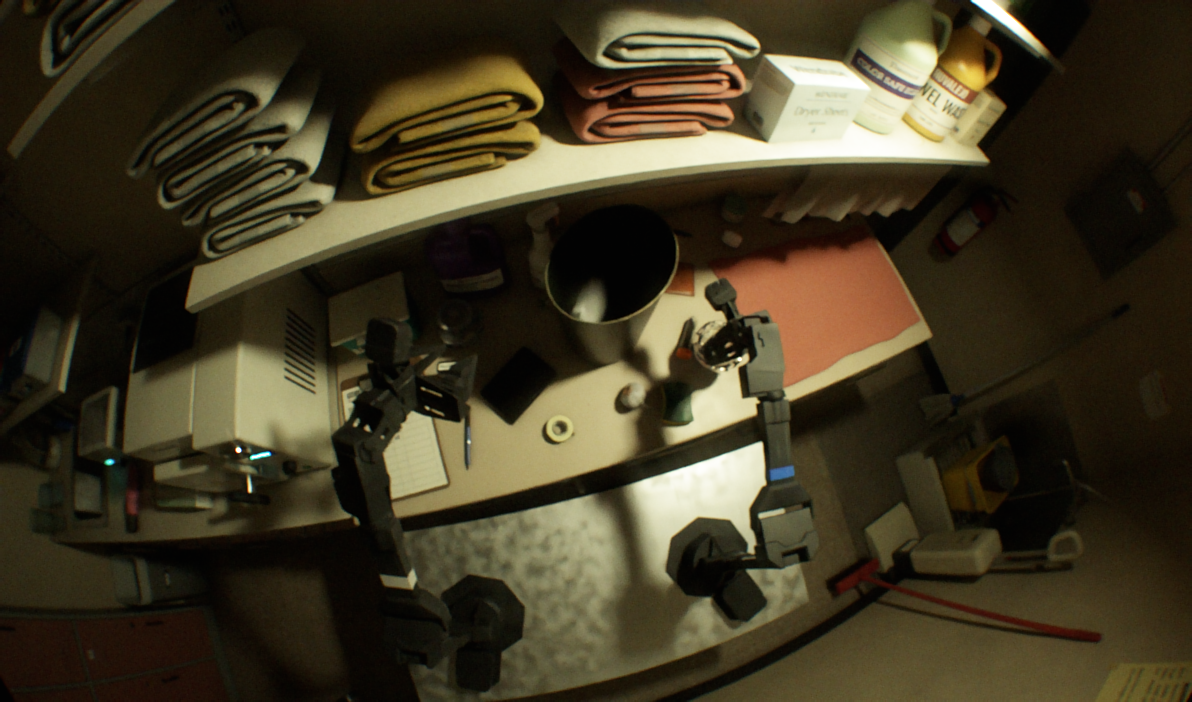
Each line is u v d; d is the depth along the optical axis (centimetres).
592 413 84.9
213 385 48.1
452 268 80.2
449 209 41.6
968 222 133.3
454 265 79.4
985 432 154.5
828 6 55.9
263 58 24.2
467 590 79.6
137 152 19.5
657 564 85.9
